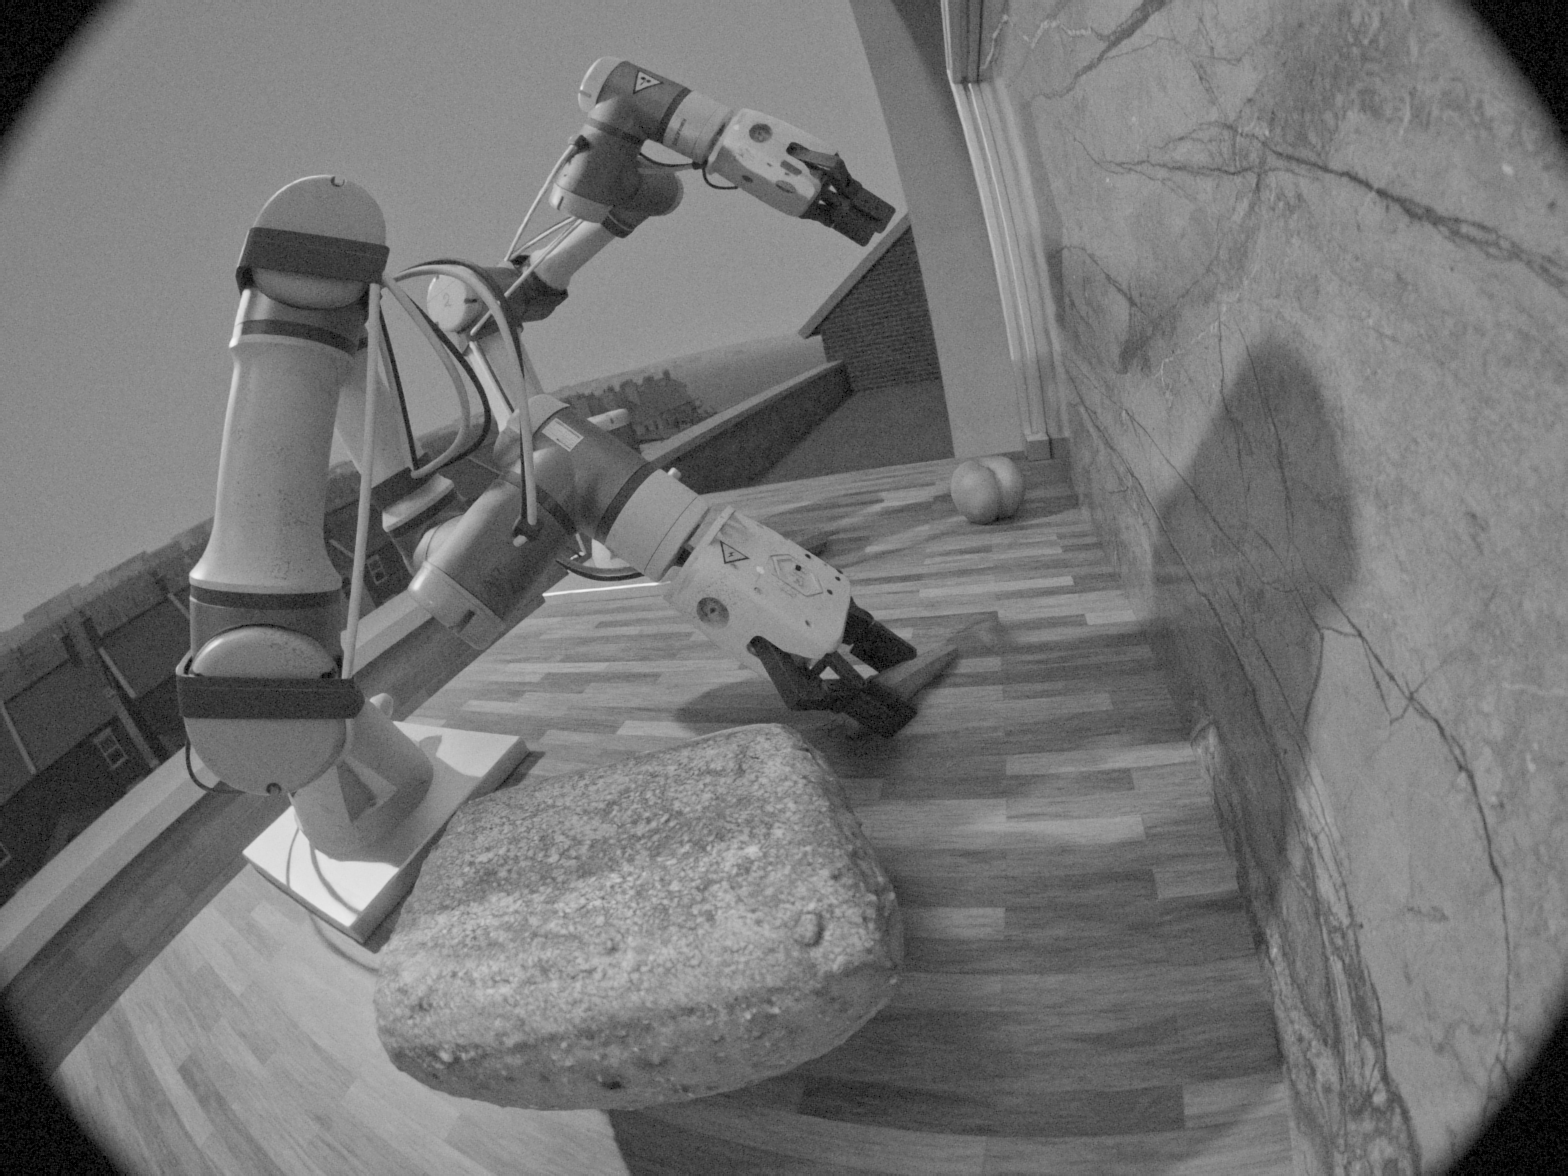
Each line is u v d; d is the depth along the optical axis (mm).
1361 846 110
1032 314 788
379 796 353
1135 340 319
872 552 676
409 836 340
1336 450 126
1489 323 54
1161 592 343
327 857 324
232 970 236
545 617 728
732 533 364
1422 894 77
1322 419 131
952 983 208
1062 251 473
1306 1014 115
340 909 276
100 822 752
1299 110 90
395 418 345
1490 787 61
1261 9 80
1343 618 130
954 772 330
